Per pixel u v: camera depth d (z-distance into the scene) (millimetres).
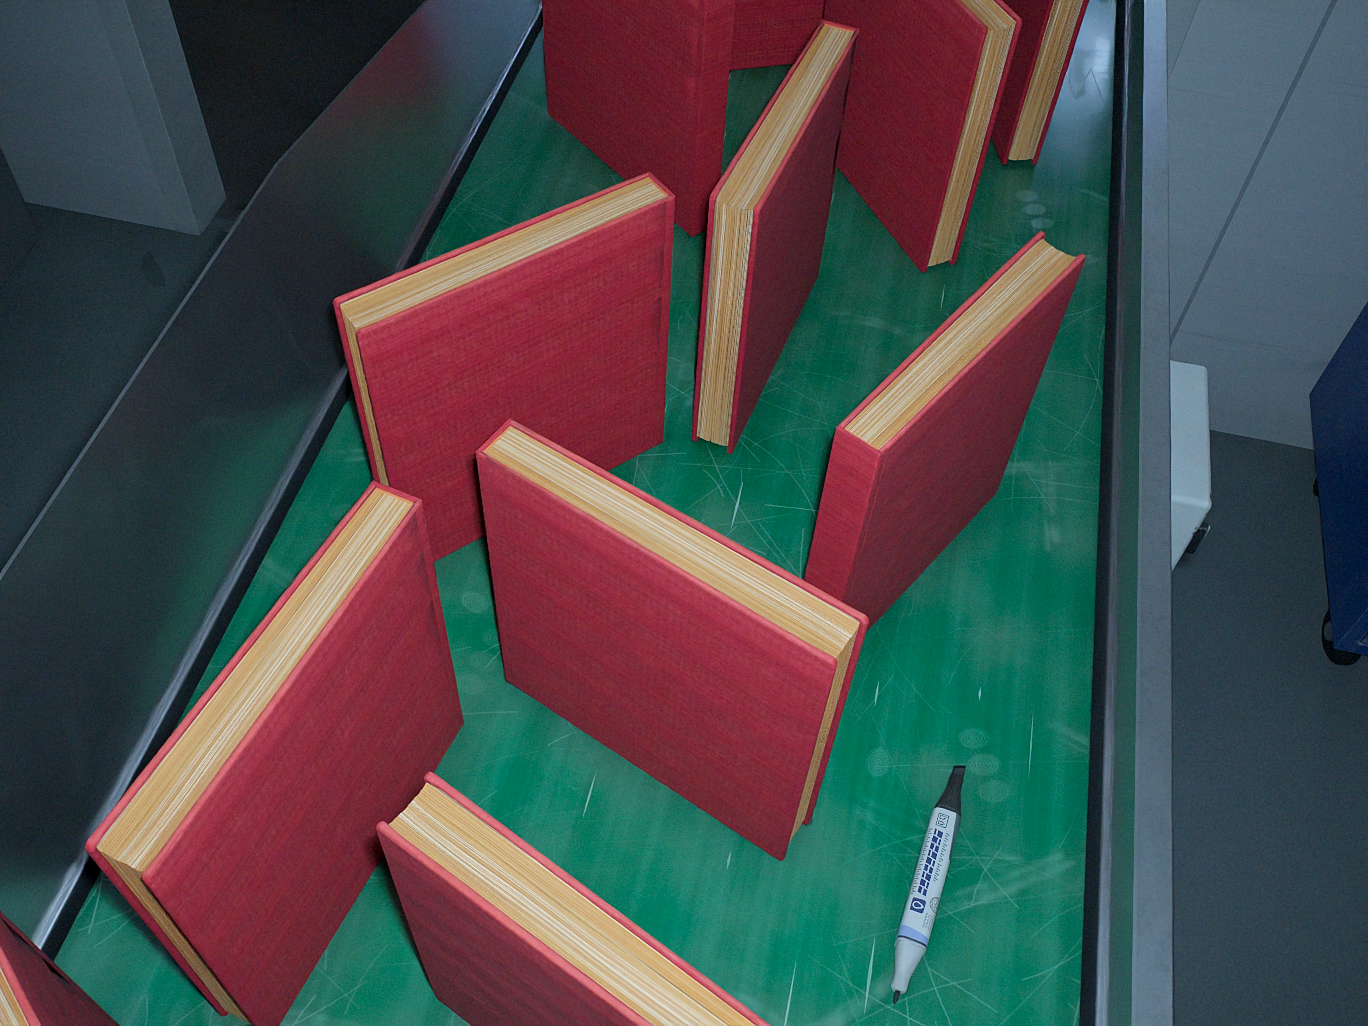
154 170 2133
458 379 698
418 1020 637
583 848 694
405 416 692
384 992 644
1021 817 717
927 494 710
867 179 1015
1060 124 1105
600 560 588
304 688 526
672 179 976
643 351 785
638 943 459
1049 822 715
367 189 868
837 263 986
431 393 693
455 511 779
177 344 664
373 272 909
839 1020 646
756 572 560
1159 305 966
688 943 666
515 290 677
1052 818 717
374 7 2677
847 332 941
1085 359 935
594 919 464
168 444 676
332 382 877
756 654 561
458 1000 610
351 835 633
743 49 1116
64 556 602
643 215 699
